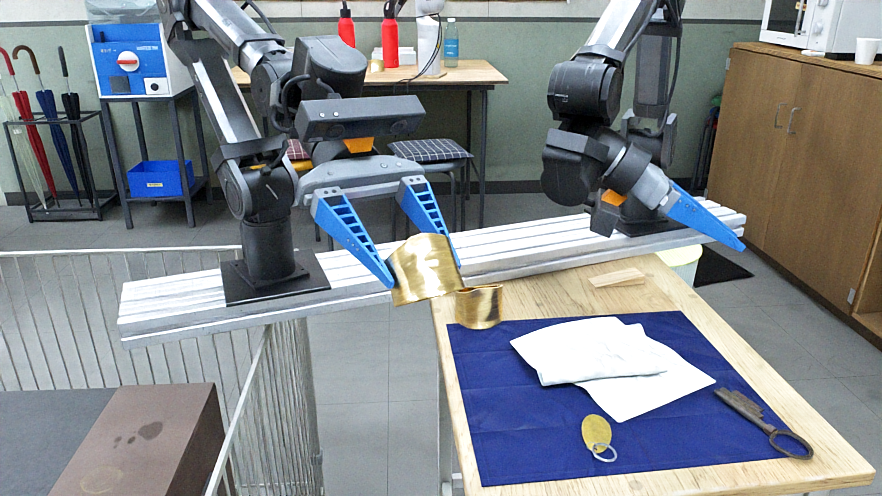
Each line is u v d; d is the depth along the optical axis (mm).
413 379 1832
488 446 616
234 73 2635
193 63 830
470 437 631
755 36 3189
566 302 895
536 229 1046
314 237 2832
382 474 1477
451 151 2379
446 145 2462
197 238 2814
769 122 2477
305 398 1166
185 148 3178
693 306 884
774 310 2222
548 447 615
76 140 2860
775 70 2422
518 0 3072
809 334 2070
